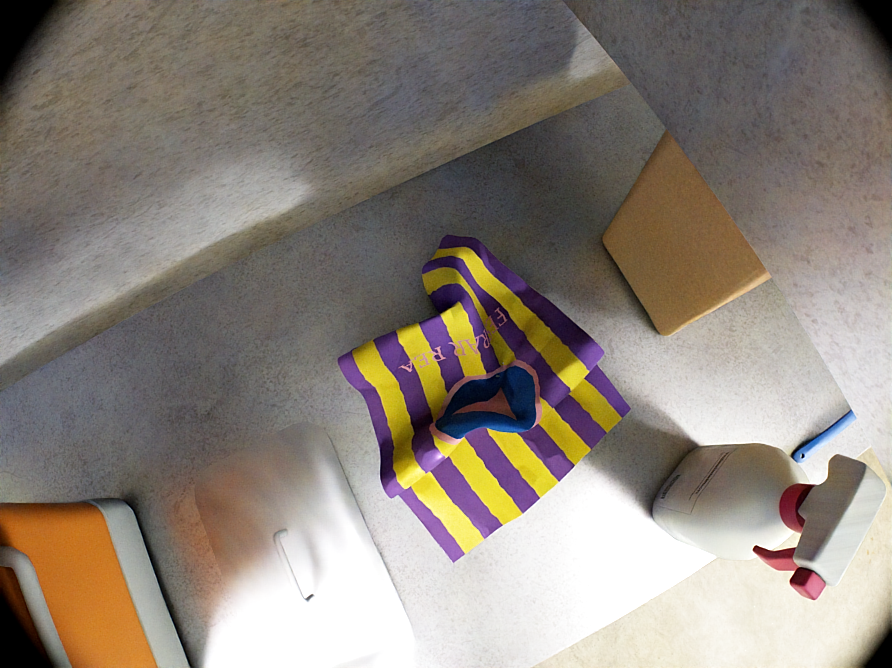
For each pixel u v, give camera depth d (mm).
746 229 175
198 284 529
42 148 341
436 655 425
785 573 624
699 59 156
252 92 411
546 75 588
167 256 553
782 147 141
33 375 508
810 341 490
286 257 534
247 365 503
